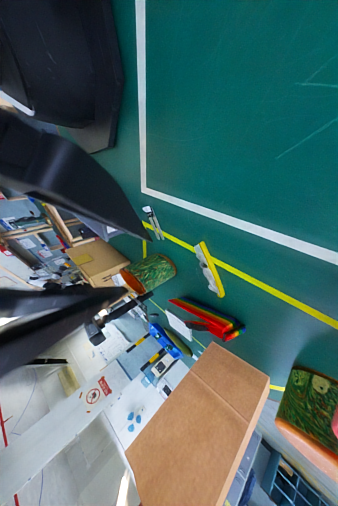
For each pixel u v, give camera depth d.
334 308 0.142
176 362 4.343
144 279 0.257
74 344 4.875
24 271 2.394
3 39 0.125
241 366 0.325
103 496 2.861
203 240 0.209
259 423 3.076
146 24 0.117
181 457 0.224
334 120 0.084
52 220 1.481
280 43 0.082
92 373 4.321
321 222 0.113
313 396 0.180
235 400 0.274
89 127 0.222
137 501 2.849
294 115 0.093
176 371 4.158
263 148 0.112
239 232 0.164
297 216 0.121
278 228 0.135
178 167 0.170
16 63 0.134
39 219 1.553
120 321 5.607
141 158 0.201
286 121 0.097
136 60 0.137
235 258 0.188
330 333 0.159
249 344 0.282
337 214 0.105
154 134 0.167
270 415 2.381
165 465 0.221
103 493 2.885
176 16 0.104
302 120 0.092
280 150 0.106
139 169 0.216
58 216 1.537
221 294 0.237
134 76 0.146
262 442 3.552
